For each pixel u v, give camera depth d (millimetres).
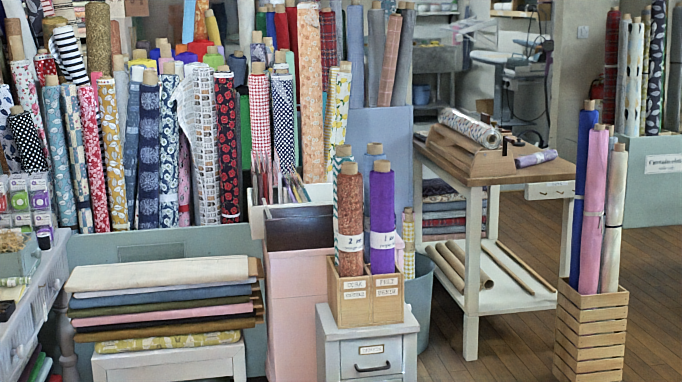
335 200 2032
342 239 1962
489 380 2922
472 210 2906
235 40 7274
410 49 3332
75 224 2656
